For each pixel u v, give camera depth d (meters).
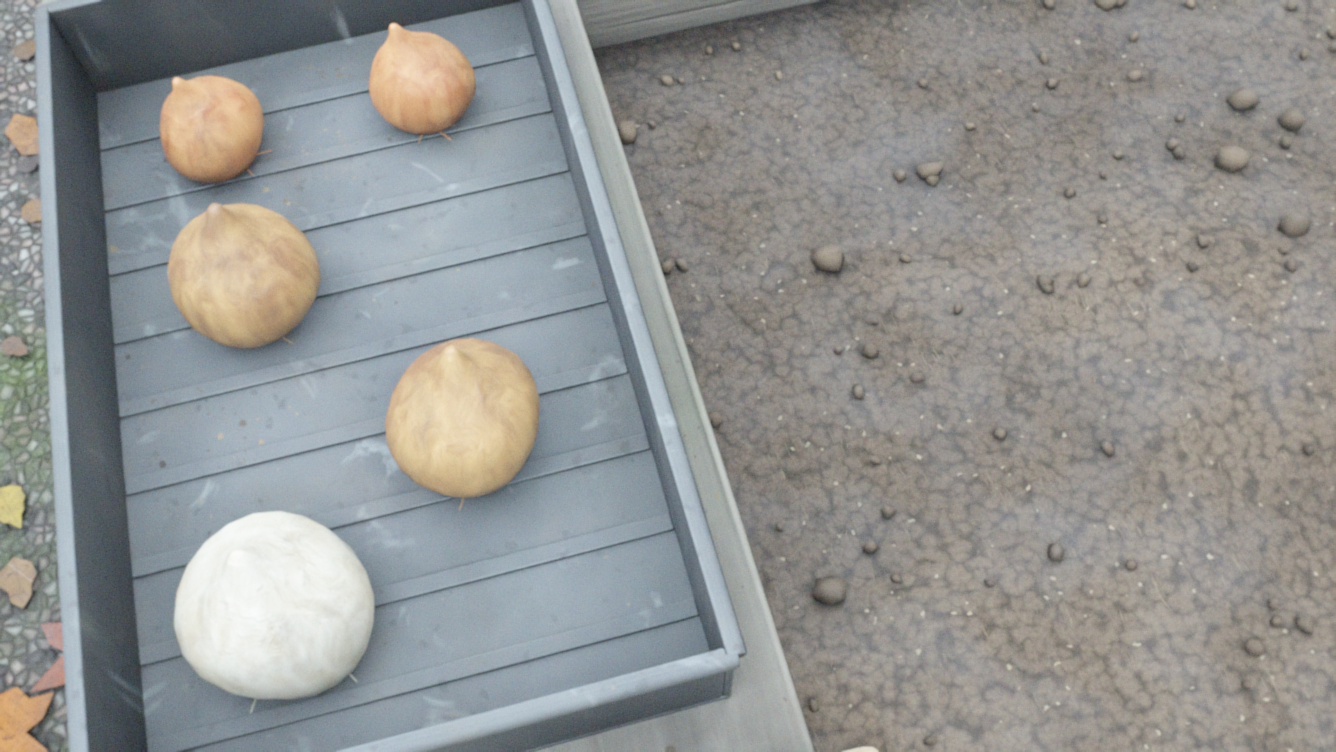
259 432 0.434
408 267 0.462
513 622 0.403
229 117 0.457
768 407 0.522
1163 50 0.609
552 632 0.401
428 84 0.464
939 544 0.492
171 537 0.417
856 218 0.567
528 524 0.418
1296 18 0.613
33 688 1.003
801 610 0.481
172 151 0.460
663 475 0.406
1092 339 0.528
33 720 0.993
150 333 0.451
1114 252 0.547
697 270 0.553
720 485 0.427
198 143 0.455
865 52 0.611
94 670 0.358
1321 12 0.613
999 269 0.546
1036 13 0.621
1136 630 0.471
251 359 0.447
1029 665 0.464
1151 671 0.463
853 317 0.543
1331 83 0.596
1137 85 0.600
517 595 0.407
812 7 0.617
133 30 0.481
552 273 0.462
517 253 0.467
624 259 0.410
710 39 0.610
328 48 0.513
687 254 0.557
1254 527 0.491
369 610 0.382
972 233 0.561
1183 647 0.466
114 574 0.393
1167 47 0.609
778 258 0.556
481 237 0.470
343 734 0.387
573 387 0.441
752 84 0.602
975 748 0.448
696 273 0.552
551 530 0.417
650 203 0.569
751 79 0.604
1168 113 0.591
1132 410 0.515
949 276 0.545
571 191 0.479
